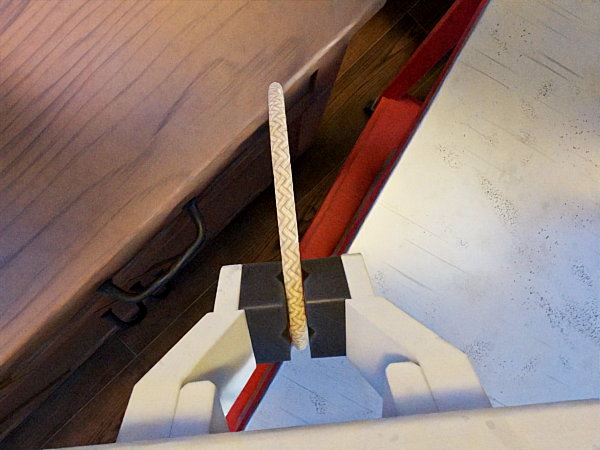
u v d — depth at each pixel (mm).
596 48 335
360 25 309
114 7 291
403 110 926
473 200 341
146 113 295
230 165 472
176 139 296
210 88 294
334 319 83
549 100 337
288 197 85
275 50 293
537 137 338
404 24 1132
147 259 512
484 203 341
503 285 345
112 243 300
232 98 294
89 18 291
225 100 295
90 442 1192
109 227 299
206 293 1170
